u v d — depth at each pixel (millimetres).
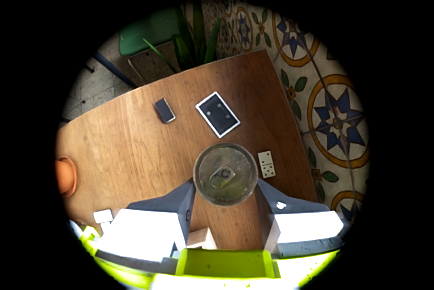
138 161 277
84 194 283
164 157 274
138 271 54
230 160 122
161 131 276
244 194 120
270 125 264
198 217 267
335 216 69
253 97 267
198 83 275
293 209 80
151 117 278
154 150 276
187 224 103
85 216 282
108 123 284
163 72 1058
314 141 278
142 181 275
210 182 121
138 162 277
